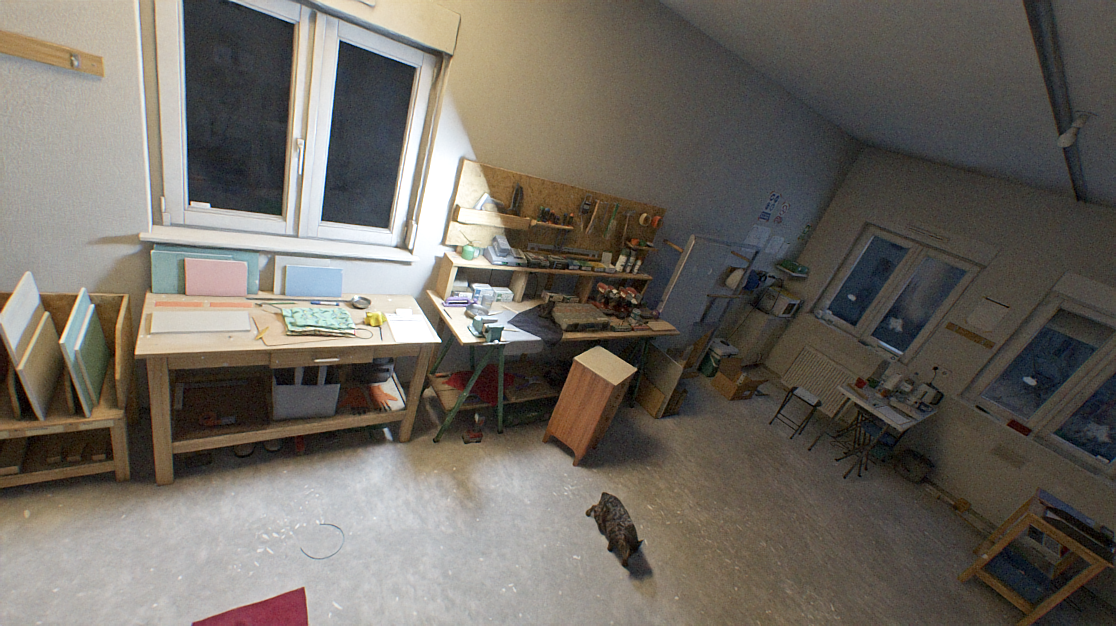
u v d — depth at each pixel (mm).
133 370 2187
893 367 4893
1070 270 3884
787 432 4641
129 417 2289
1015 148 3041
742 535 3085
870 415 4604
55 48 1570
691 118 3418
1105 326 3845
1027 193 4086
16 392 1686
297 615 1822
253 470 2317
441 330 3136
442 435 2903
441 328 3126
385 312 2575
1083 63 1654
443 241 2815
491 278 3176
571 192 3104
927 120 3162
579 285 3572
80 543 1797
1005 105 2344
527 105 2646
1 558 1675
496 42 2369
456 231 2775
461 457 2865
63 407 1833
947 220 4529
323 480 2399
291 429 2327
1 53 1524
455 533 2381
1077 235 3851
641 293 3920
